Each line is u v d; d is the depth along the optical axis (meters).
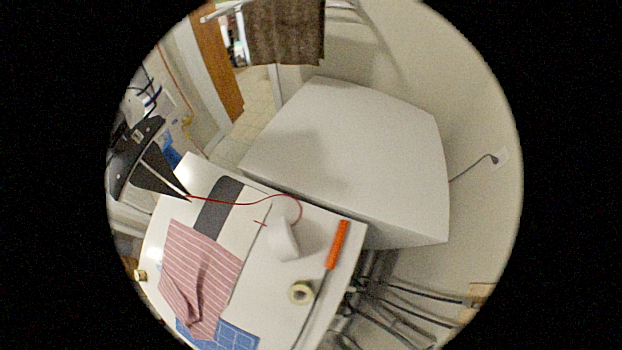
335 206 0.383
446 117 0.574
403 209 0.366
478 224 0.309
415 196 0.383
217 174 0.412
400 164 0.433
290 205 0.372
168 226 0.322
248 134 1.794
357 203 0.376
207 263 0.285
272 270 0.299
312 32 0.313
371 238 0.593
